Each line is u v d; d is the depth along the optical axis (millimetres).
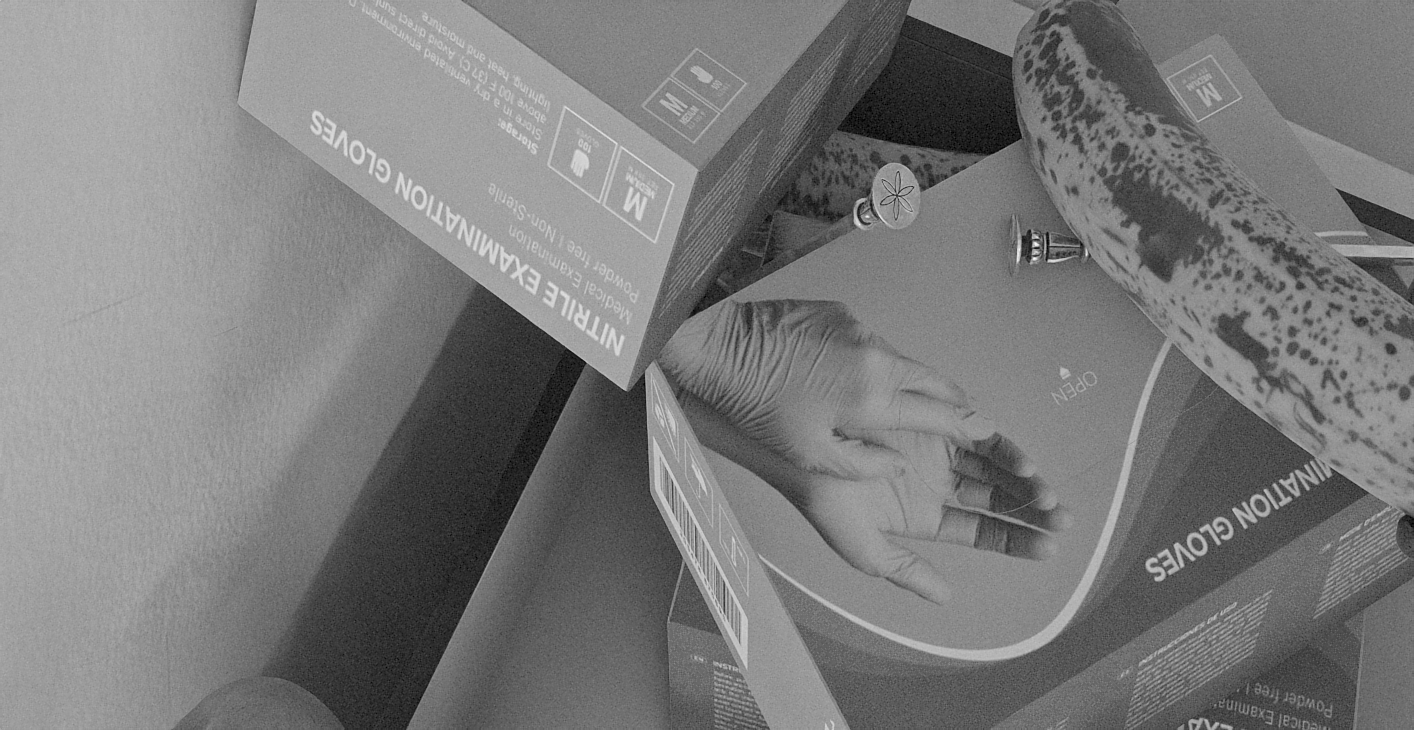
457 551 799
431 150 538
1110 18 572
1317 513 534
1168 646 532
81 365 529
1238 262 513
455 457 769
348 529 704
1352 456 507
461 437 769
